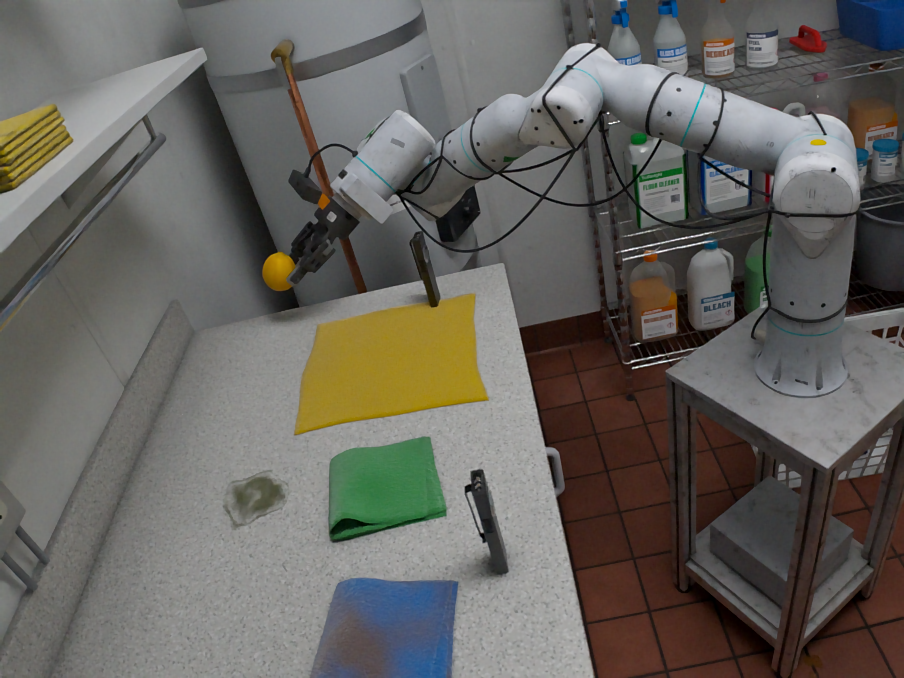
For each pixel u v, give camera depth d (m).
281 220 1.599
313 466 0.974
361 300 1.322
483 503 0.691
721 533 1.470
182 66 0.936
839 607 1.386
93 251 1.095
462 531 0.823
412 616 0.733
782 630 1.311
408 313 1.244
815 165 0.896
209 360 1.270
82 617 0.833
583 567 1.765
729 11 1.867
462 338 1.144
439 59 1.918
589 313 2.446
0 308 0.581
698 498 1.854
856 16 1.709
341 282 1.643
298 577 0.819
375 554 0.823
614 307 2.439
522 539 0.794
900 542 1.592
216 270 1.588
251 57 1.337
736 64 1.956
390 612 0.734
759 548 1.413
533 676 0.657
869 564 1.437
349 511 0.849
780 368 1.137
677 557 1.570
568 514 1.914
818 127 0.979
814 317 1.044
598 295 2.407
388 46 1.391
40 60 1.026
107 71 1.239
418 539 0.828
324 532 0.869
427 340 1.163
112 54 1.268
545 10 1.852
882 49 1.657
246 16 1.284
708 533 1.588
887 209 2.180
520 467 0.887
